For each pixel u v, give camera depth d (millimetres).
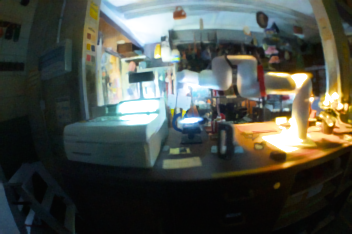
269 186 410
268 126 819
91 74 977
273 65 3765
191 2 2110
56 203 1132
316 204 478
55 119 960
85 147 470
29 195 437
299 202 468
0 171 509
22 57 830
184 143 700
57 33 782
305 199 465
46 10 780
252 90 505
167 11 2369
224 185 394
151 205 436
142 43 4139
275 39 2156
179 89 845
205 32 3305
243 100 4075
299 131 493
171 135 857
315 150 409
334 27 561
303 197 462
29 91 952
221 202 435
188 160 524
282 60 3688
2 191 786
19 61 799
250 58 487
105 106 703
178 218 464
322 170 423
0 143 585
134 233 496
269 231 460
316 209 442
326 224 450
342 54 604
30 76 920
